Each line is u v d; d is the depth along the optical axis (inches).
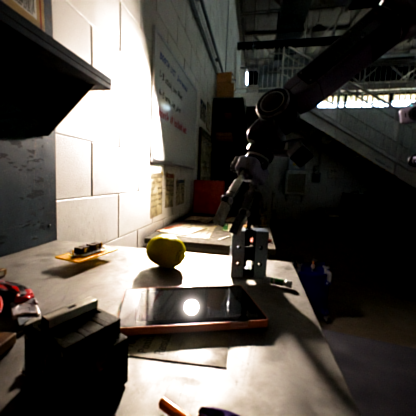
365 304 96.04
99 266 22.93
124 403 9.34
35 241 28.17
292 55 301.23
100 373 9.08
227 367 11.27
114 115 44.05
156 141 62.00
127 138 48.95
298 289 19.67
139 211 56.05
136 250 28.27
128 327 12.85
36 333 9.32
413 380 21.70
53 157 29.99
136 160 53.32
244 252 21.38
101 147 40.93
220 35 149.16
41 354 9.23
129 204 51.34
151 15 56.30
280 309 16.52
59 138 32.06
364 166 257.13
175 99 74.18
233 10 204.93
